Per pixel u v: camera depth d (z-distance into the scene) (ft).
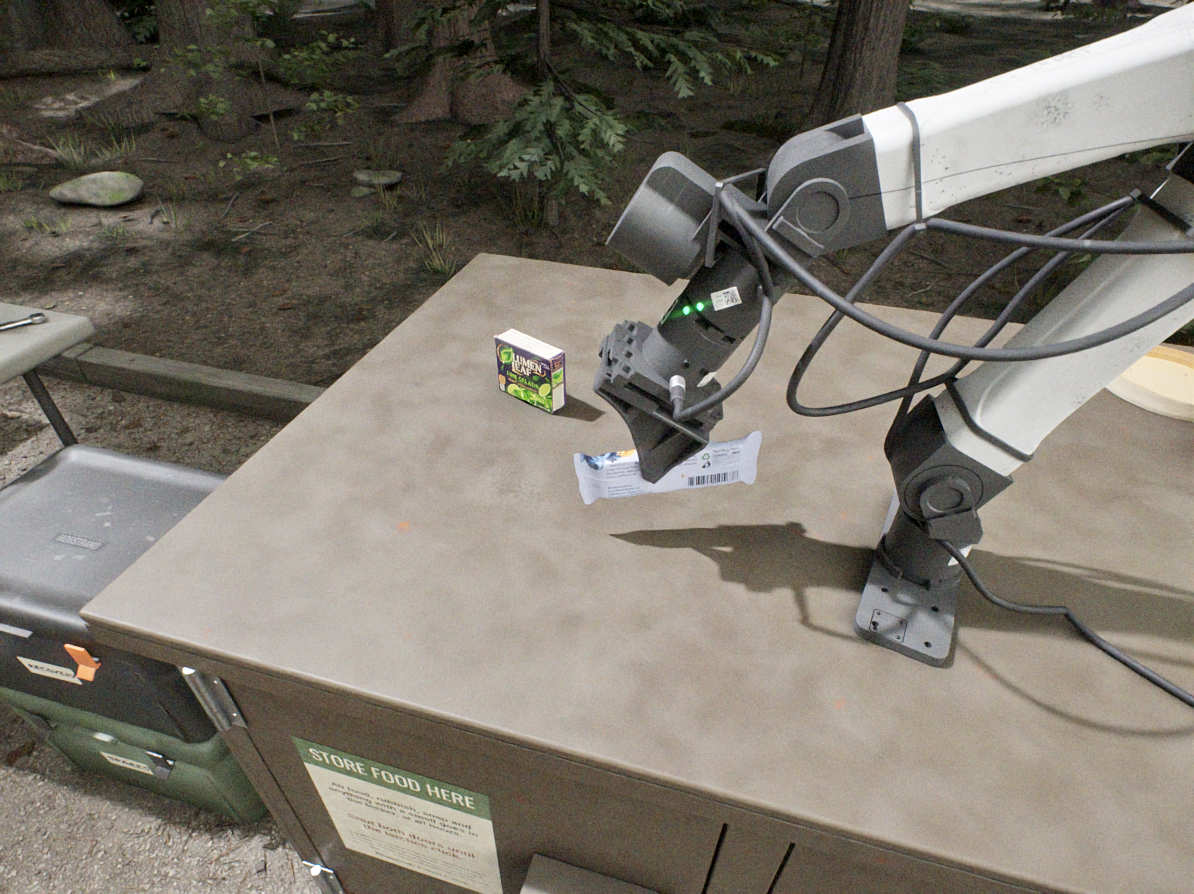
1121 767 1.483
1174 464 2.361
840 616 1.795
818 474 2.268
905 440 1.703
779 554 1.970
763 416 2.534
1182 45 1.054
